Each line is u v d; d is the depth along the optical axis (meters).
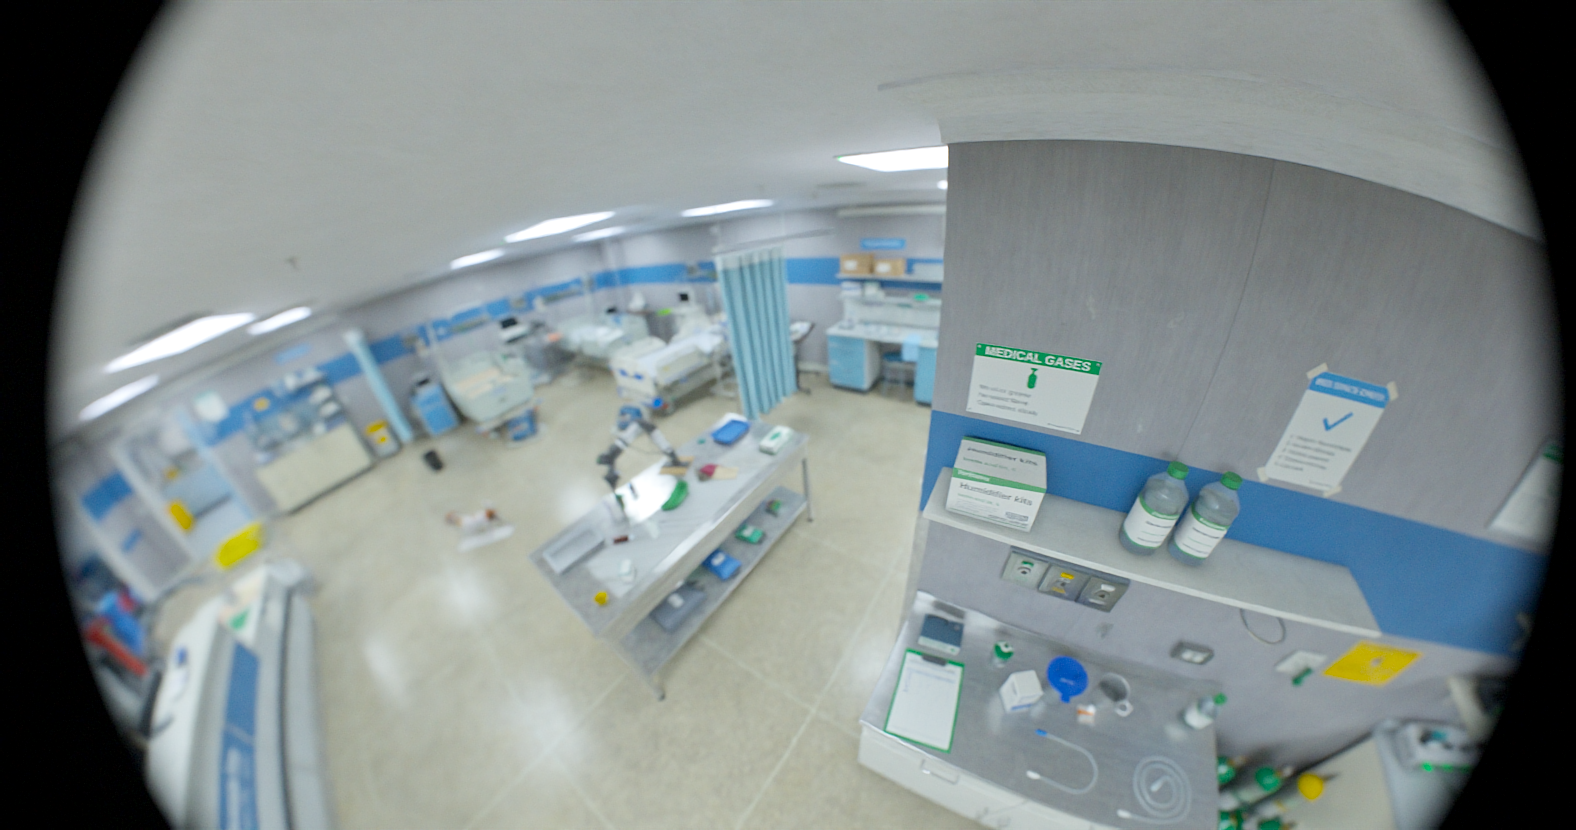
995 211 0.704
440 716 1.541
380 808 0.976
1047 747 0.870
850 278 4.885
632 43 0.356
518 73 0.348
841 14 0.348
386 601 2.232
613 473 1.982
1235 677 0.764
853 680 1.884
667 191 1.982
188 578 0.879
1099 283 0.653
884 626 2.168
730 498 2.105
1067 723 0.918
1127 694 0.876
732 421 2.878
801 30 0.385
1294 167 0.350
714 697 1.833
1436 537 0.304
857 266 4.493
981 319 0.832
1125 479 0.788
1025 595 1.130
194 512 2.737
